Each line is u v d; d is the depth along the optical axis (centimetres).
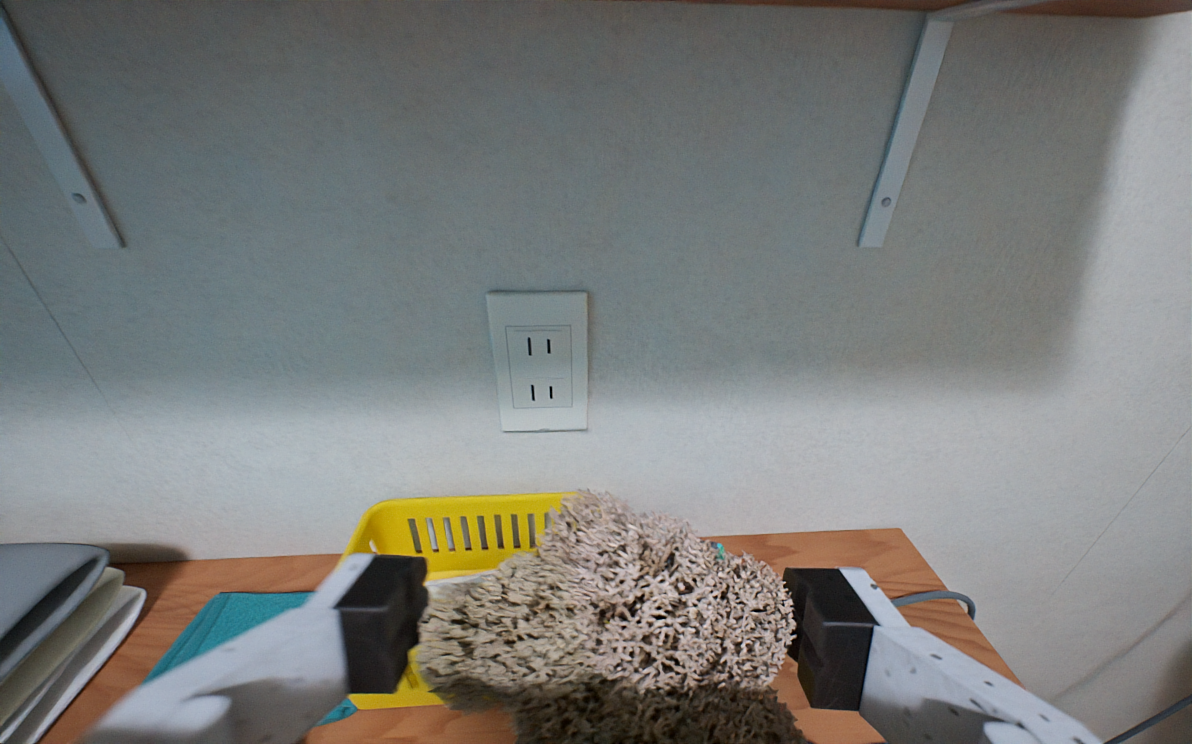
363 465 38.3
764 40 25.3
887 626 7.5
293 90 25.0
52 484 37.0
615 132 27.1
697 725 7.5
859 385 37.6
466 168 27.5
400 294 31.1
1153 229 32.5
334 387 34.4
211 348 32.1
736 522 45.0
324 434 36.4
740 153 28.1
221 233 28.4
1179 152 29.9
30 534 39.5
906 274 32.9
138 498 38.4
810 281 32.7
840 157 28.6
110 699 32.3
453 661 8.8
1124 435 42.7
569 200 28.8
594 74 25.6
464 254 30.1
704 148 27.8
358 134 26.2
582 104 26.2
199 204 27.5
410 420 36.3
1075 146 29.3
